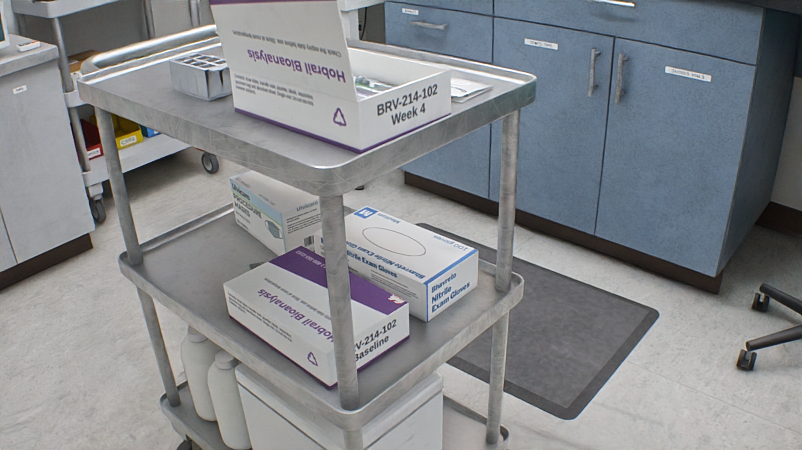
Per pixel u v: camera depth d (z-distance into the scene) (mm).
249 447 1229
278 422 1061
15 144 1912
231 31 791
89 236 2292
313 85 735
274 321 923
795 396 1537
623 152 1906
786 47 1808
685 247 1880
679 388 1608
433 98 787
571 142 2013
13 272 2099
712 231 1803
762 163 1934
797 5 1397
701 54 1640
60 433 1520
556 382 1646
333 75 701
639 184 1909
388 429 1010
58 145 2026
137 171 2895
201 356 1222
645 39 1729
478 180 2320
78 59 2429
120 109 924
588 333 1810
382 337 928
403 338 965
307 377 906
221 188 2708
